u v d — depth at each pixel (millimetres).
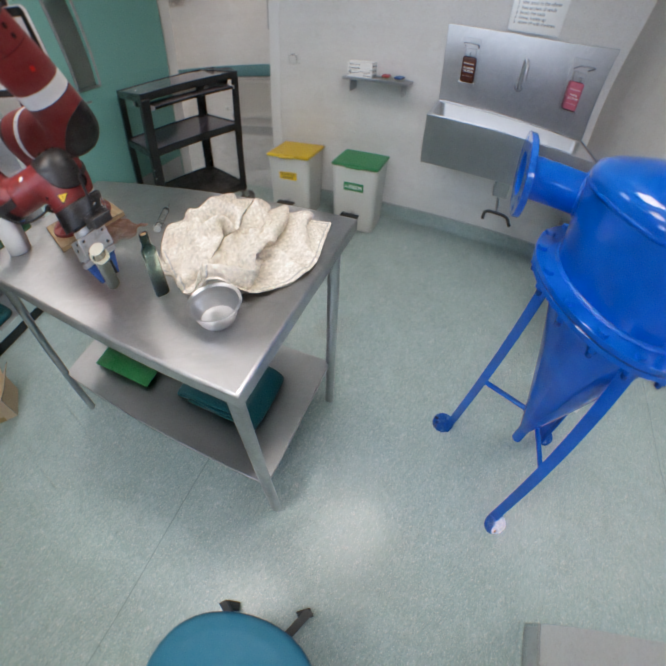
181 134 2118
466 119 1865
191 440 1149
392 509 1261
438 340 1826
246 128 3914
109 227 953
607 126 1414
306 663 532
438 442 1449
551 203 721
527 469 1349
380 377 1668
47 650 843
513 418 1519
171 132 2176
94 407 1488
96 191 605
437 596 1027
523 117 1740
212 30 3070
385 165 2223
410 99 1962
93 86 1786
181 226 926
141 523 1162
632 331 563
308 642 921
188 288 757
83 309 718
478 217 2358
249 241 795
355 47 1820
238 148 2336
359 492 1307
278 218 861
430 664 869
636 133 1124
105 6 1647
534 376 986
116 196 1097
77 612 912
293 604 1012
